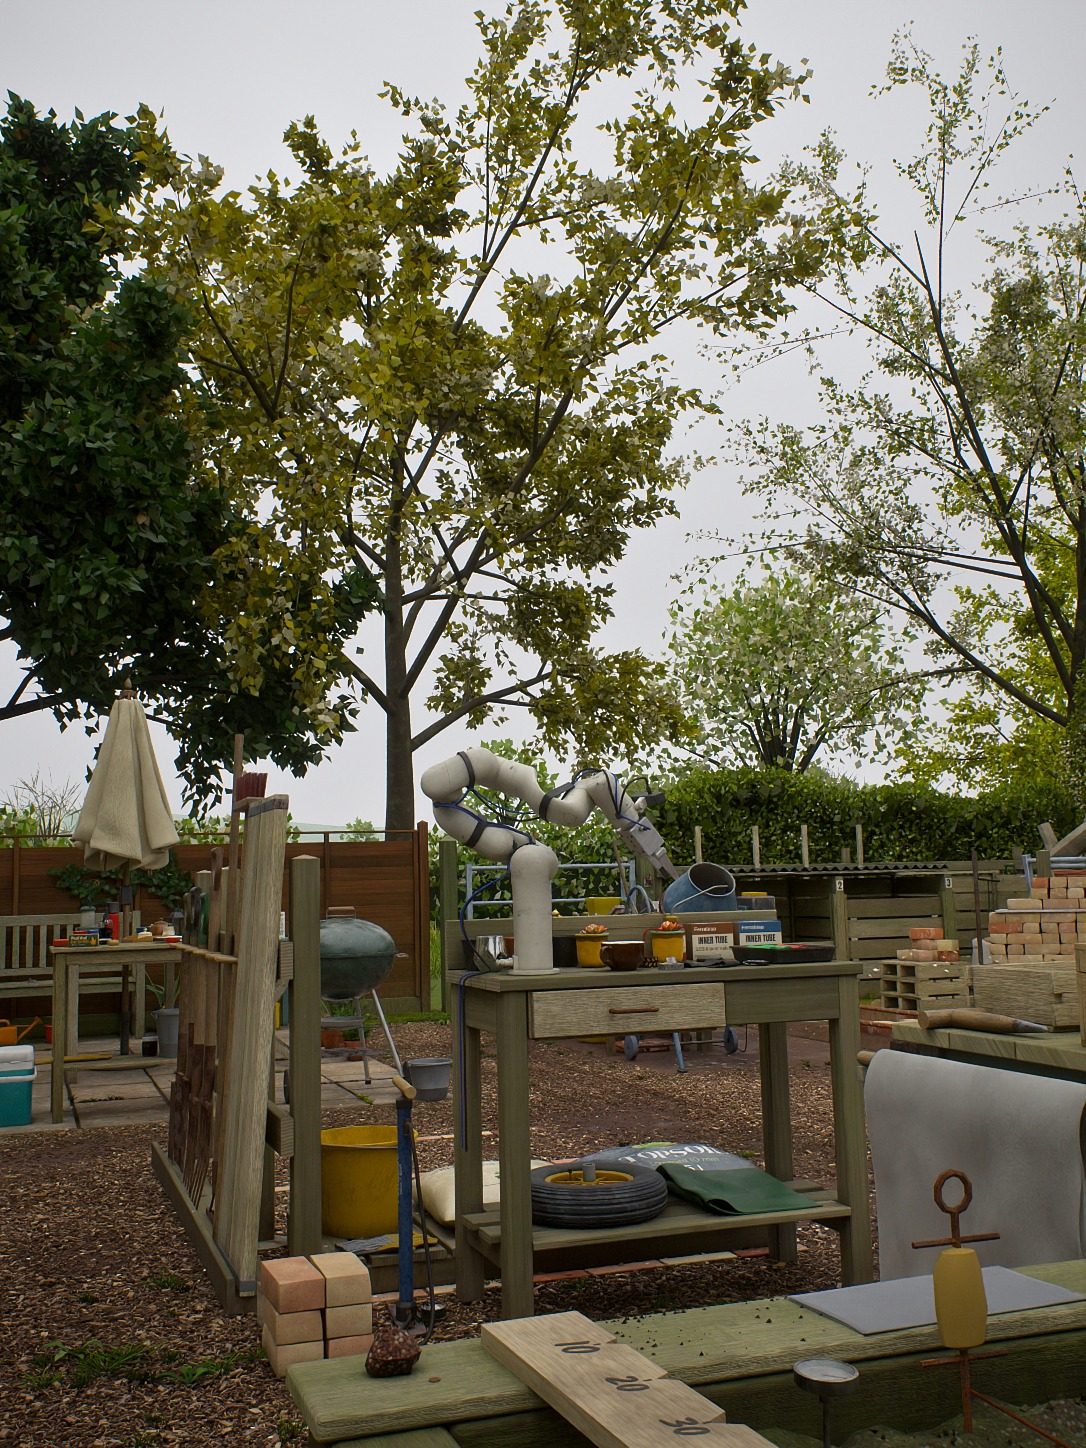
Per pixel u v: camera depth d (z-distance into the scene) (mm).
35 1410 2979
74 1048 8146
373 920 11828
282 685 13832
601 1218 3438
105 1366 3224
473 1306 3653
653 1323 1375
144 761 8987
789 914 12836
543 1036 3389
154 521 11913
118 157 13367
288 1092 7088
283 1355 3137
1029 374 14120
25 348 12176
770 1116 4006
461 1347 1319
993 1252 1943
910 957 10128
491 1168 4195
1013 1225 1907
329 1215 3983
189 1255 4198
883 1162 2189
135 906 11200
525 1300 3321
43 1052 9822
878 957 12220
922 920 12405
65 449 11139
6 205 12955
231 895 4514
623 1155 4329
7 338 11478
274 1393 3056
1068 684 14878
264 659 13456
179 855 11376
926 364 14026
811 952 3736
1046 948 9976
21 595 14683
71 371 11946
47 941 10979
